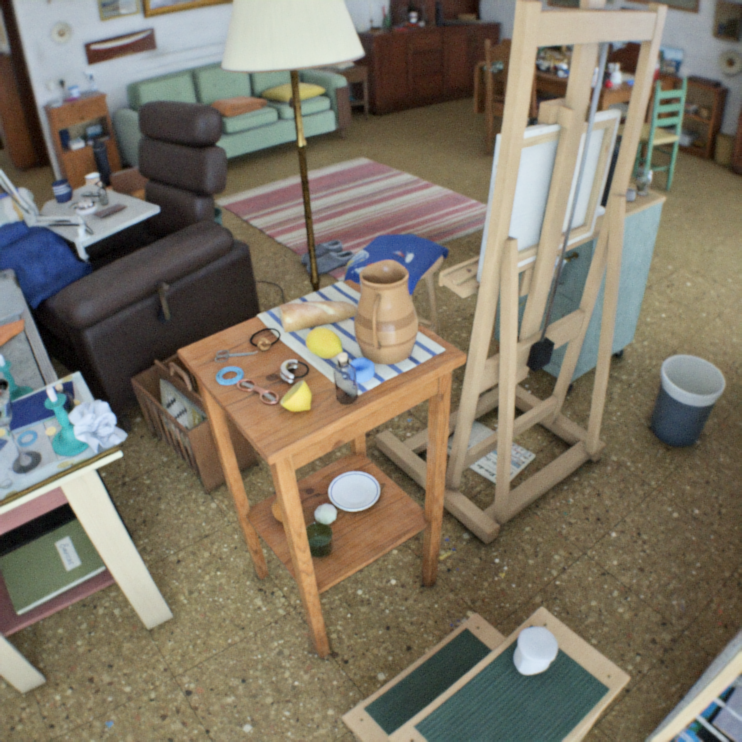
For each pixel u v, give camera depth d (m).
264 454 1.017
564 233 1.556
